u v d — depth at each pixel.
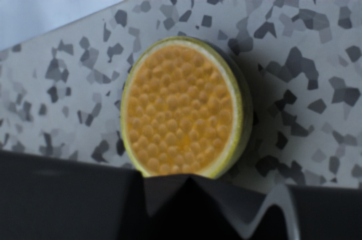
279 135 0.209
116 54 0.241
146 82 0.214
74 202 0.065
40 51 0.258
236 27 0.218
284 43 0.210
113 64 0.241
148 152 0.212
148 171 0.212
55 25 0.472
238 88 0.198
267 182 0.210
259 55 0.214
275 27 0.212
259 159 0.212
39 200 0.064
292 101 0.208
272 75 0.211
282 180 0.208
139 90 0.215
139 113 0.214
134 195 0.070
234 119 0.198
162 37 0.232
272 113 0.211
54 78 0.254
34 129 0.258
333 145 0.201
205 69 0.203
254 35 0.215
